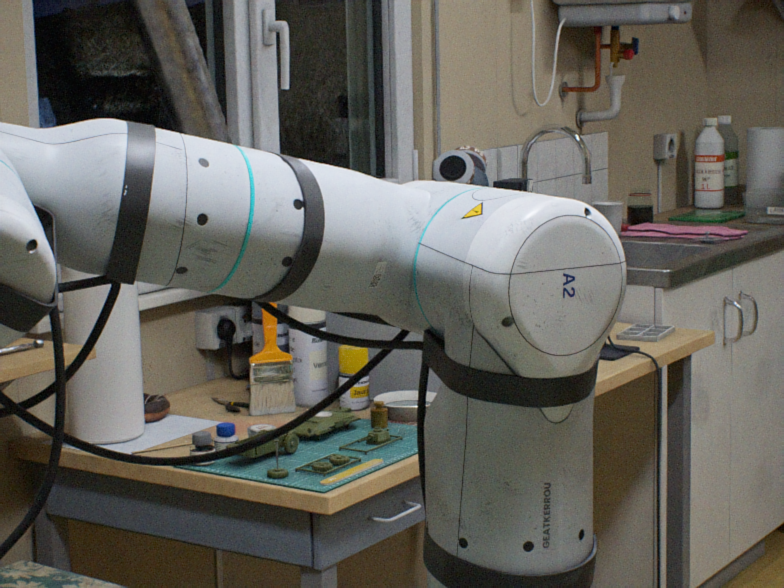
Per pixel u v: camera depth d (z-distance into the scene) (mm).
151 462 1148
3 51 2606
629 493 3631
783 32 4809
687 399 3447
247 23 3151
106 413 2601
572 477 1159
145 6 2724
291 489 2341
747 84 4895
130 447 2595
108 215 1036
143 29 2757
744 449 3987
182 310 3015
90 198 1037
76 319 2584
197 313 3038
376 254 1141
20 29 2632
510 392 1128
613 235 1138
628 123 4533
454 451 1156
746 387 3967
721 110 4953
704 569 3827
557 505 1154
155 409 2740
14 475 2693
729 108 4938
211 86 2840
